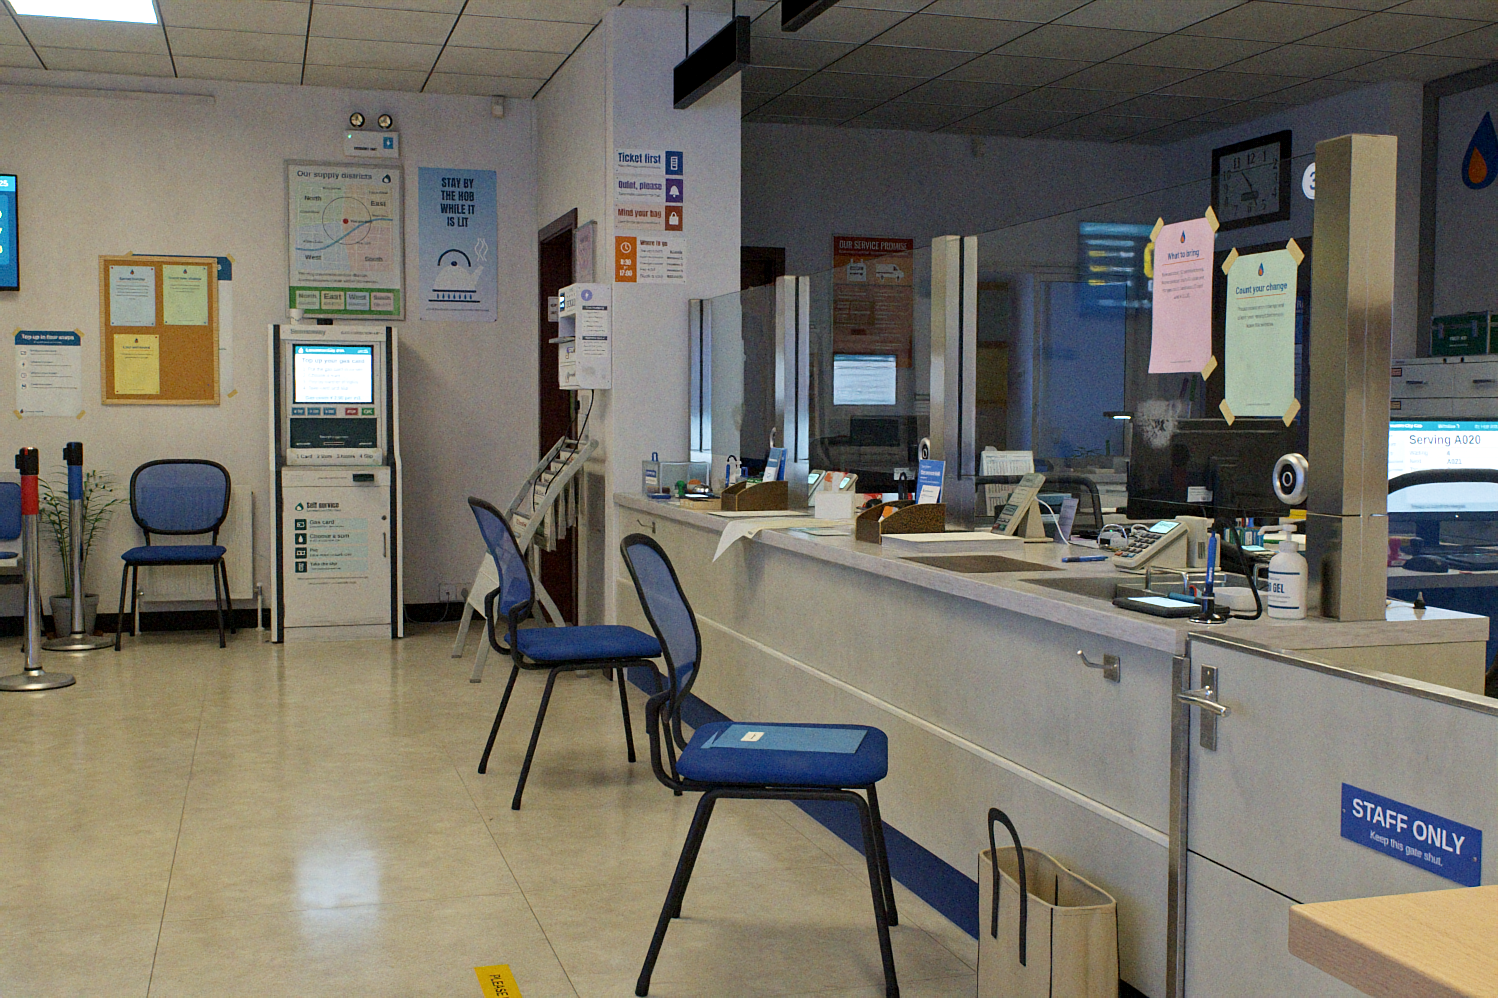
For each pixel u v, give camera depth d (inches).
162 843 163.66
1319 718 87.36
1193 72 305.12
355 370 312.05
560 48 287.04
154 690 251.70
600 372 259.77
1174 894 100.38
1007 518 165.75
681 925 138.38
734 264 264.36
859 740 128.59
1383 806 82.29
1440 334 294.90
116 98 310.07
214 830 168.76
